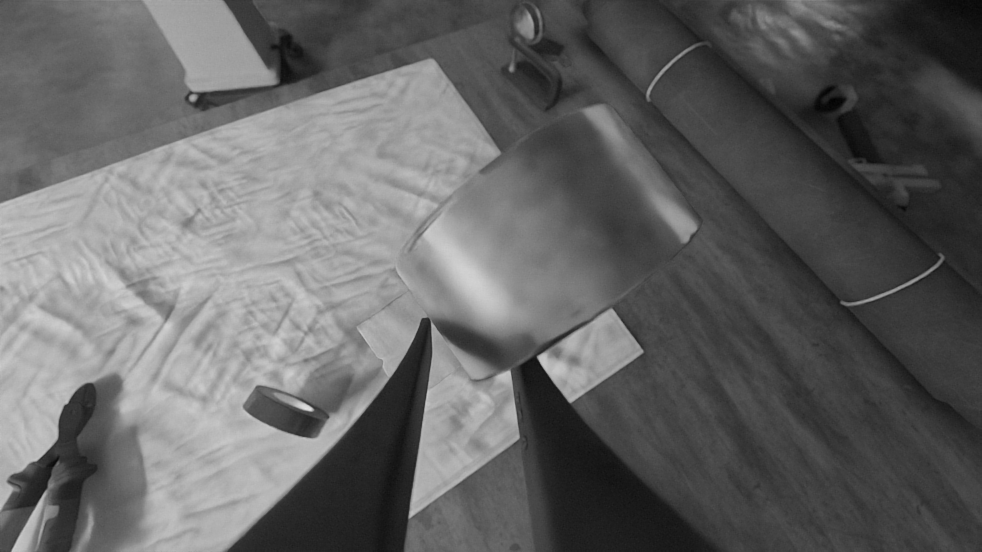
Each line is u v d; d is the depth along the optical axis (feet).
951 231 4.961
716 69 1.625
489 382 1.288
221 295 1.326
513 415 1.254
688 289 1.504
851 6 6.905
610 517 0.220
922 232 1.731
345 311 1.342
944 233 4.936
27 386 1.161
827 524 1.210
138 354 1.225
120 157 1.512
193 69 4.129
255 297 1.333
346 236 1.460
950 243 4.878
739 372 1.386
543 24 1.571
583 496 0.232
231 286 1.341
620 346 1.380
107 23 5.090
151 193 1.458
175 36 3.811
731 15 6.456
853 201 1.397
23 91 4.529
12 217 1.370
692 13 6.377
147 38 5.047
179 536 1.048
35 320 1.238
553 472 0.249
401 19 5.656
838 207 1.403
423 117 1.735
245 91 4.482
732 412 1.325
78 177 1.458
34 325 1.232
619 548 0.204
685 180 1.728
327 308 1.341
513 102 1.827
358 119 1.696
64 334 1.229
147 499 1.075
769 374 1.393
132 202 1.436
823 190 1.426
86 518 1.046
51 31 4.945
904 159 5.424
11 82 4.566
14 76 4.605
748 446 1.284
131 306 1.283
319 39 5.331
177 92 4.731
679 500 1.199
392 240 1.471
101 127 4.425
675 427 1.288
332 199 1.519
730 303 1.496
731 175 1.634
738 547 1.162
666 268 1.534
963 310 1.252
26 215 1.378
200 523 1.064
